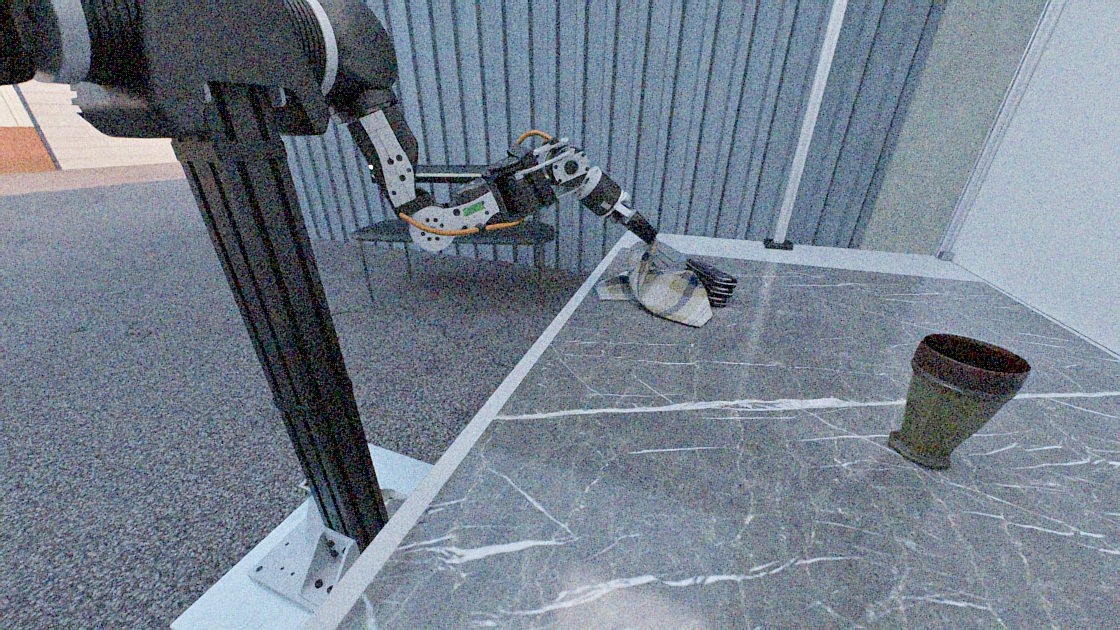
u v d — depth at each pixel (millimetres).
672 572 257
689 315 594
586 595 244
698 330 562
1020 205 691
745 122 2400
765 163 2449
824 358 493
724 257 876
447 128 3150
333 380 477
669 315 601
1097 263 545
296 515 678
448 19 2769
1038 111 685
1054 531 281
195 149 335
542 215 3155
